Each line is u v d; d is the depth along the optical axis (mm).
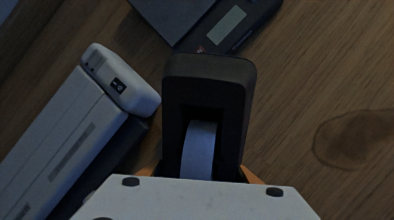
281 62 453
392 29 406
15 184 510
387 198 367
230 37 473
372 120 391
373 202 372
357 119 397
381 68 400
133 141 480
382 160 378
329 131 408
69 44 630
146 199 112
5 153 631
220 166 245
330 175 396
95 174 493
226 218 101
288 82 442
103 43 595
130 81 468
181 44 497
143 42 558
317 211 392
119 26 589
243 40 475
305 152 413
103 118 472
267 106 446
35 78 646
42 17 655
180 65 225
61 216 501
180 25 495
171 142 241
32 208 487
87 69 506
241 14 472
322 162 403
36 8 637
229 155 239
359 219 373
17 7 622
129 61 561
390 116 384
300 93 433
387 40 405
